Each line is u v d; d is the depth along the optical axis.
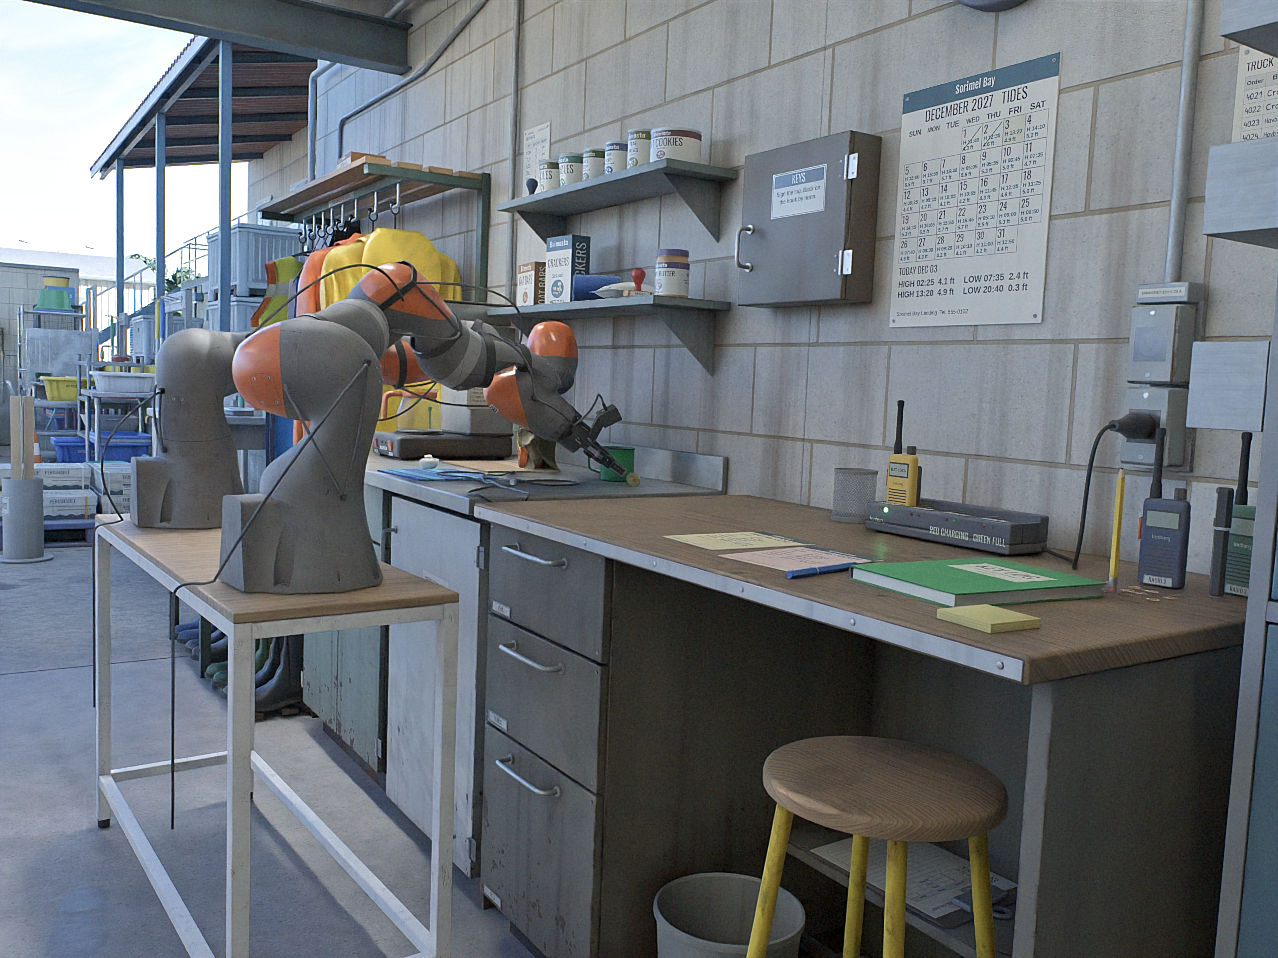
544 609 1.891
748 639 1.894
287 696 3.448
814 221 2.102
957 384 1.920
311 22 3.943
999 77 1.829
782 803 1.319
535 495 2.227
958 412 1.919
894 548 1.673
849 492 2.042
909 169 2.002
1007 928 1.653
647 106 2.747
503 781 2.041
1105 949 1.136
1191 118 1.531
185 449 2.355
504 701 2.032
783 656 1.944
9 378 13.869
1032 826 1.065
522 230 3.348
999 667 1.030
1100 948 1.131
